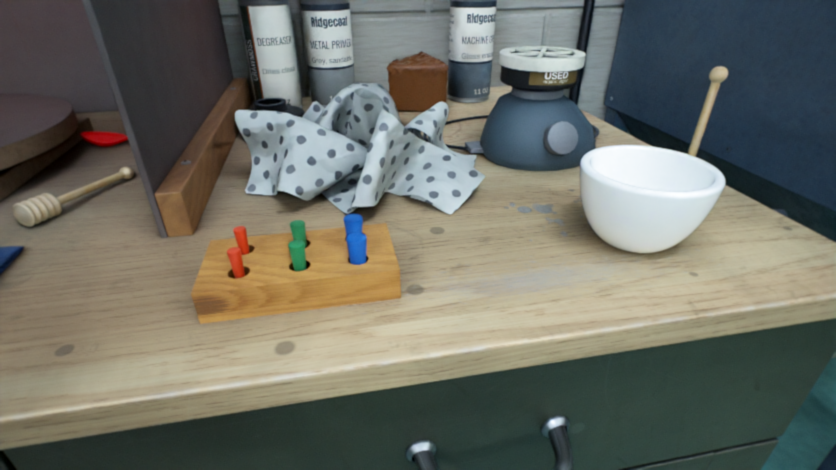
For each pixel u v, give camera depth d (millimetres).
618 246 331
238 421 260
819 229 531
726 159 593
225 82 627
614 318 271
